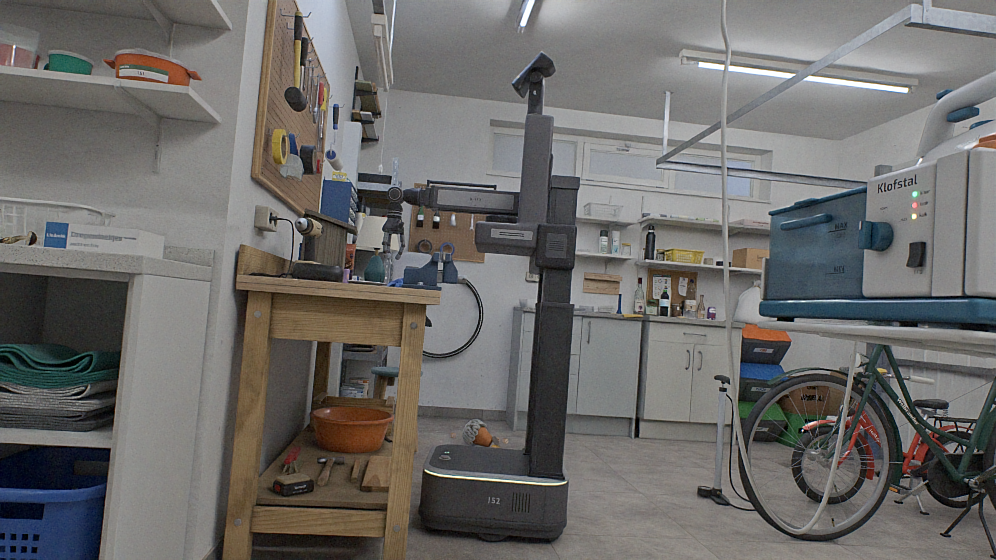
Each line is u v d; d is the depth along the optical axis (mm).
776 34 3542
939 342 687
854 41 2455
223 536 1968
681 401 4616
